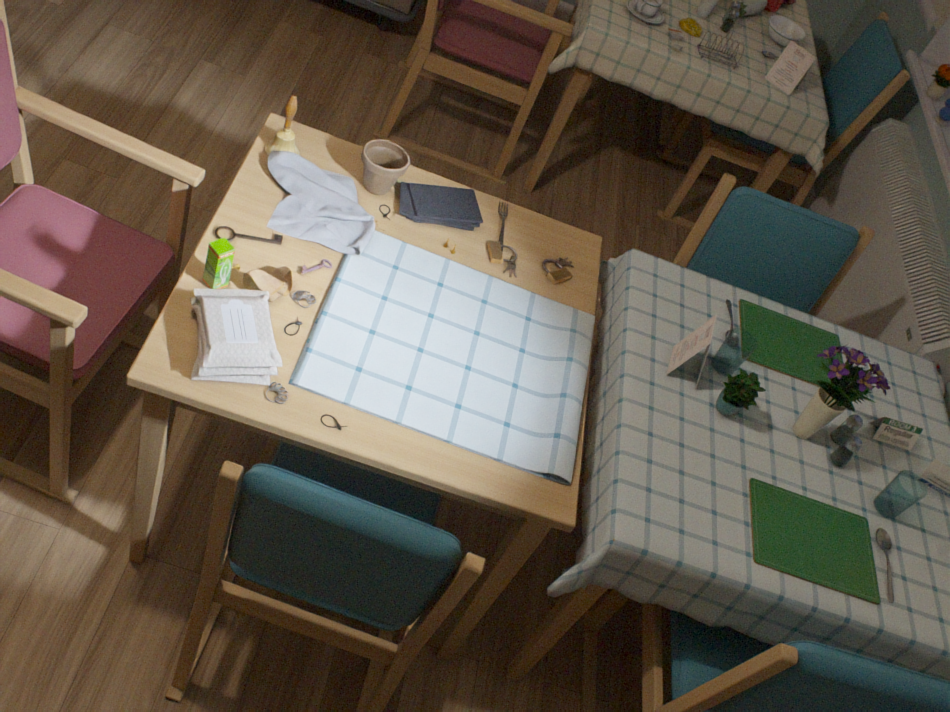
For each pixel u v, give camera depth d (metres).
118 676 2.177
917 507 2.246
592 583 2.006
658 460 2.080
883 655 2.034
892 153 3.486
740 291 2.560
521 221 2.460
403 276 2.189
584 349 2.190
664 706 2.033
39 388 2.110
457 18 3.553
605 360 2.364
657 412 2.172
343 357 1.982
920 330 2.894
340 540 1.626
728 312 2.486
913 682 1.720
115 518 2.411
